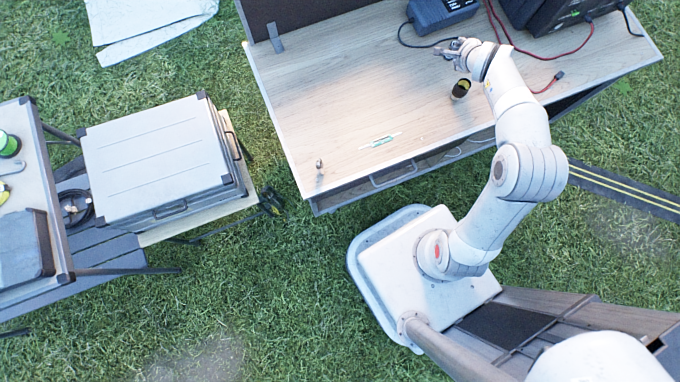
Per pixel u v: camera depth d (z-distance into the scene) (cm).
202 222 111.4
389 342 145.8
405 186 161.4
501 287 93.4
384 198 160.4
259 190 160.3
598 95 173.2
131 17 178.9
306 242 154.2
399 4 98.0
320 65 93.0
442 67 93.5
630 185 162.4
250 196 113.6
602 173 163.9
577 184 163.0
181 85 171.7
